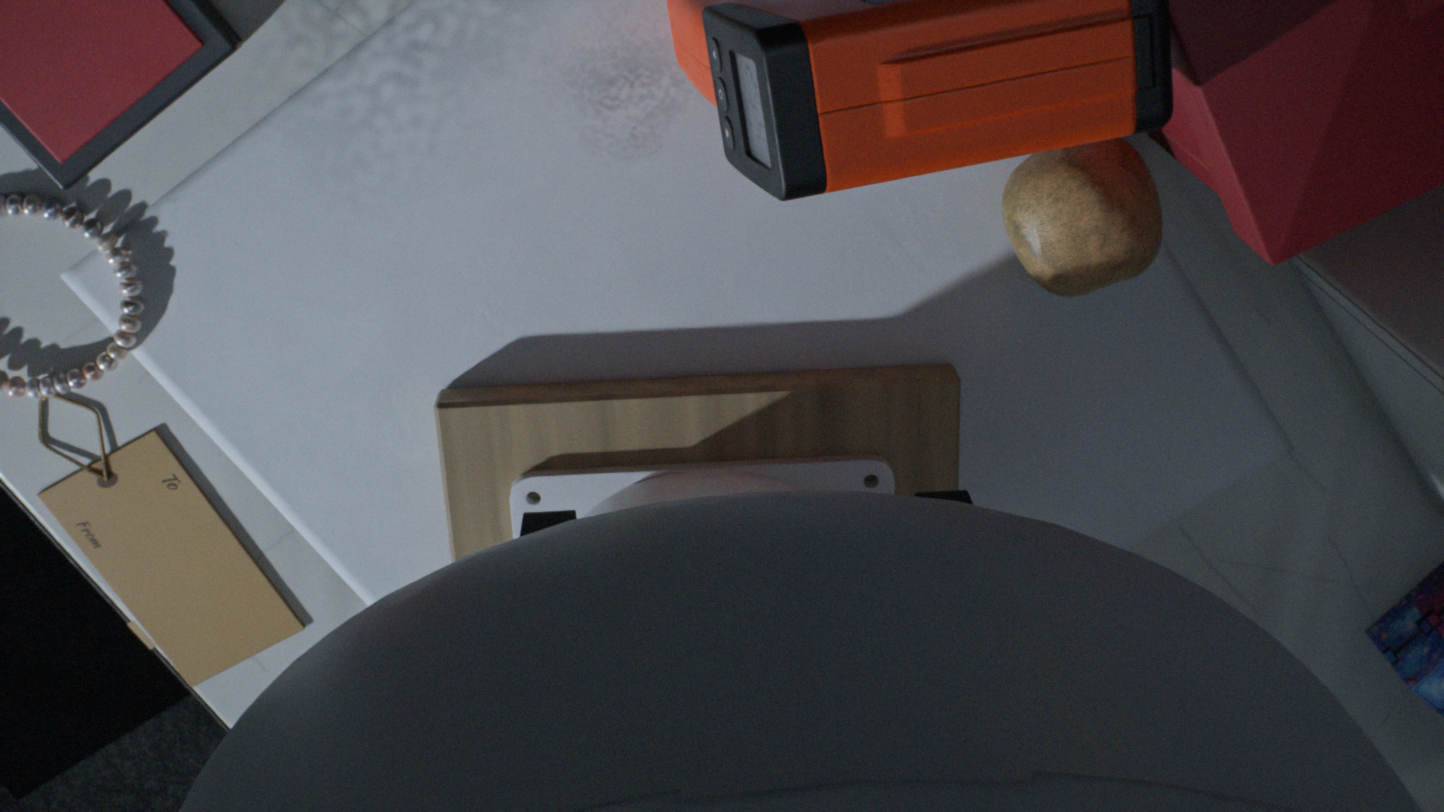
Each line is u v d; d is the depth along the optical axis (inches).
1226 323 21.92
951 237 21.31
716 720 2.83
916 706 2.85
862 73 14.98
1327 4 15.62
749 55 15.17
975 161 15.50
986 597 3.25
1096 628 3.22
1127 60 15.12
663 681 2.96
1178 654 3.23
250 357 21.66
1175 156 19.68
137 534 22.56
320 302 21.39
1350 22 15.69
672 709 2.88
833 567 3.32
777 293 21.54
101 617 63.31
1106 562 3.58
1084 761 2.75
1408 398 19.47
